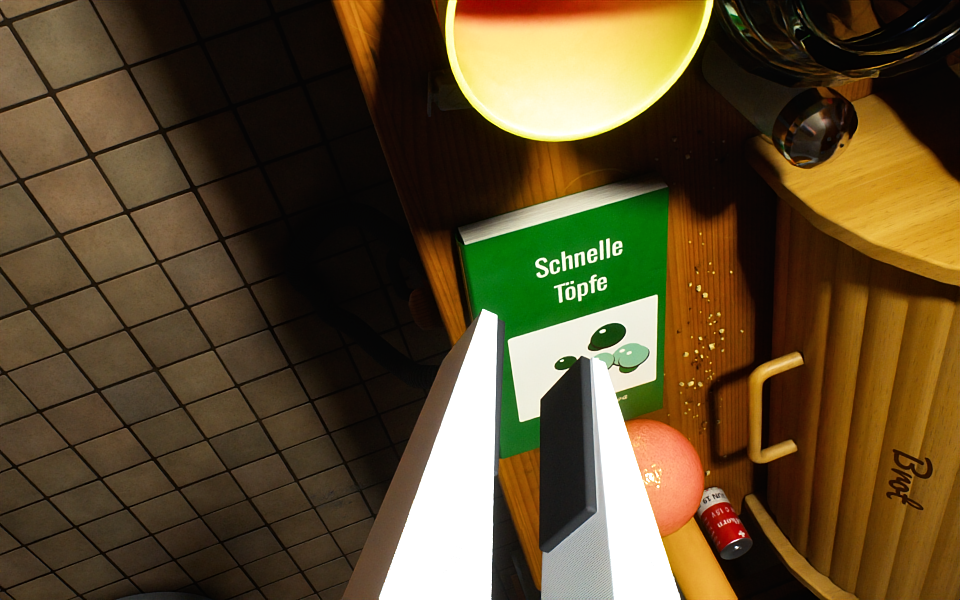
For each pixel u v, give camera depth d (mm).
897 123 457
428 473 123
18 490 1688
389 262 1444
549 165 449
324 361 1694
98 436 1658
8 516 1726
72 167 1303
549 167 450
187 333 1559
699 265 527
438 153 426
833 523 606
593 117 288
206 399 1672
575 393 156
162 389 1626
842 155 449
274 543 2014
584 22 318
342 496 1975
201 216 1415
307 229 1456
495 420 139
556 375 531
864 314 460
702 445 654
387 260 1445
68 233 1371
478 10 332
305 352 1665
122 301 1477
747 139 475
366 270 1579
